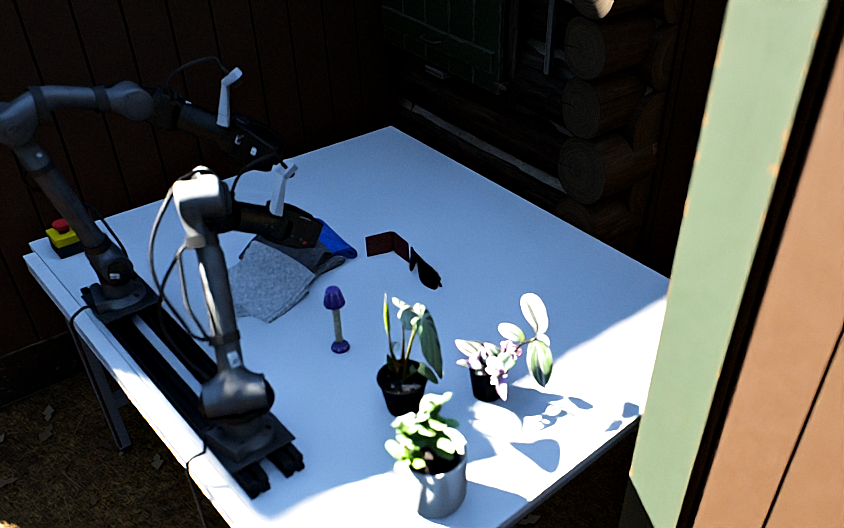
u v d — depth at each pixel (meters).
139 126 2.440
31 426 2.503
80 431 2.498
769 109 0.991
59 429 2.500
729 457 1.330
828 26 0.909
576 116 2.190
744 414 1.263
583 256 2.055
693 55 2.122
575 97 2.163
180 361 1.638
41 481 2.332
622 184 2.299
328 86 2.856
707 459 1.382
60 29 2.157
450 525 1.347
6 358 2.492
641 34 2.078
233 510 1.350
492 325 1.799
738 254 1.121
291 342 1.711
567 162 2.310
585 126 2.179
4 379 2.521
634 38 2.062
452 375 1.654
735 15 0.974
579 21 2.027
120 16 2.248
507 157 2.794
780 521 1.300
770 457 1.258
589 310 1.866
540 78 2.428
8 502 2.265
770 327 1.152
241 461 1.375
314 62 2.767
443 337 1.754
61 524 2.215
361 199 2.230
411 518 1.354
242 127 1.599
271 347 1.694
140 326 1.726
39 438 2.465
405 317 1.442
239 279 1.837
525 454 1.487
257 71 2.631
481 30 2.483
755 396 1.229
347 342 1.702
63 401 2.599
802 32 0.918
